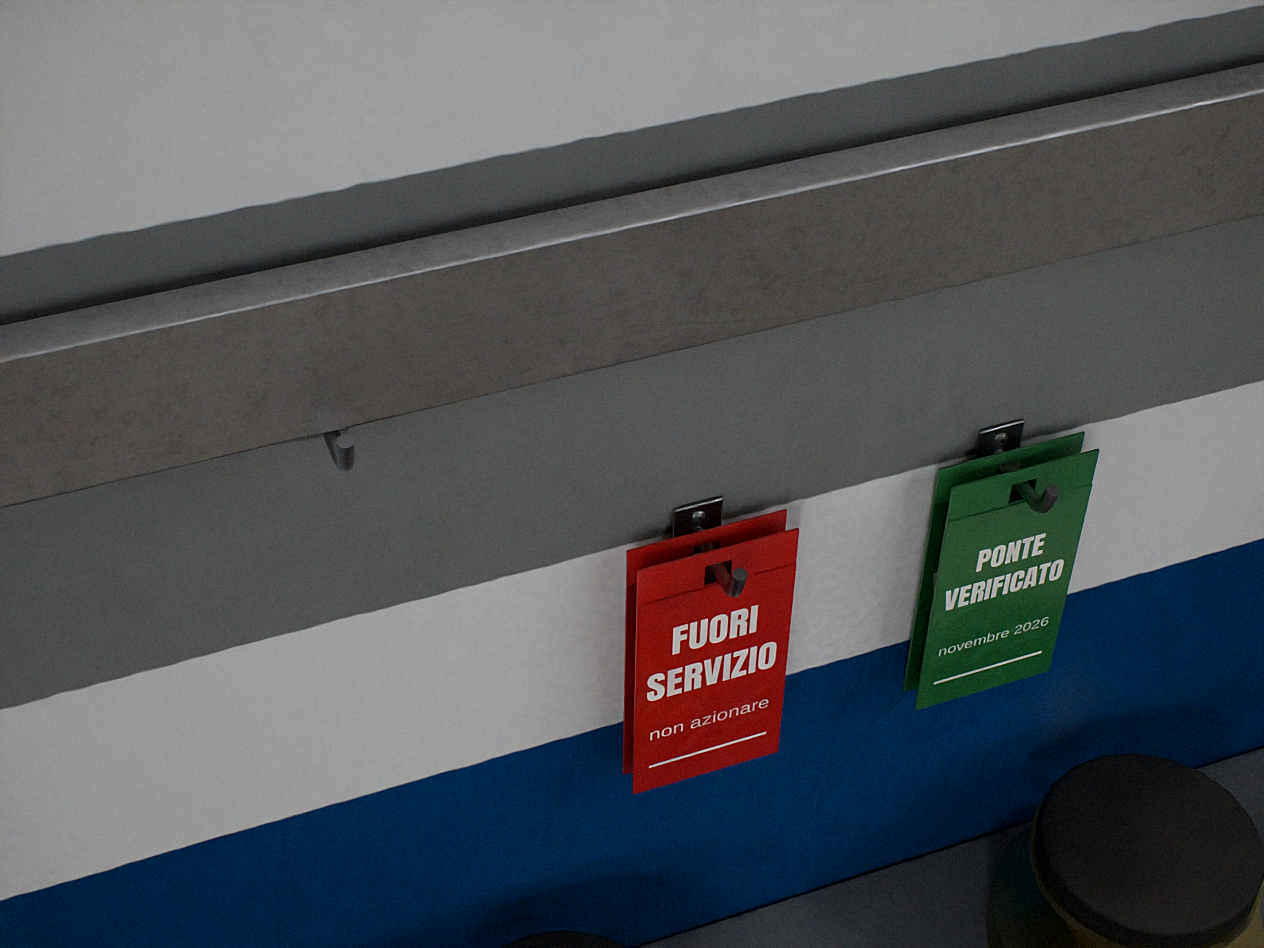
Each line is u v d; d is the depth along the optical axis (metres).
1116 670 1.002
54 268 0.626
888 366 0.795
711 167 0.696
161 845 0.822
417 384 0.670
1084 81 0.734
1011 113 0.731
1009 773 1.028
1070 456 0.835
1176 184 0.742
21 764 0.762
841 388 0.793
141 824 0.809
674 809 0.940
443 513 0.758
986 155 0.698
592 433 0.759
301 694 0.794
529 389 0.732
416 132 0.642
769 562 0.807
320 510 0.733
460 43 0.626
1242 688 1.058
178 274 0.644
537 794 0.893
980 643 0.897
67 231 0.619
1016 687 0.979
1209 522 0.947
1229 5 0.736
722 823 0.962
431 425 0.726
